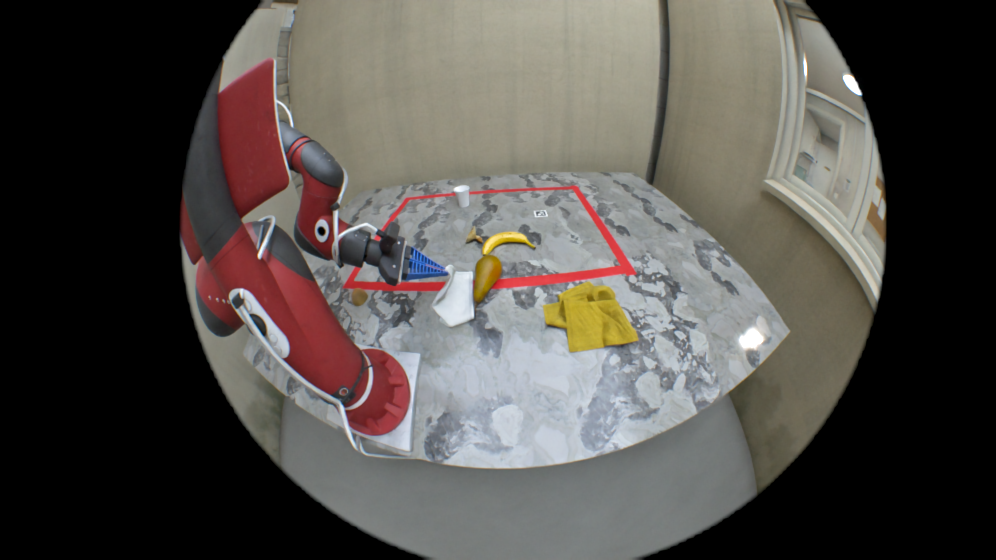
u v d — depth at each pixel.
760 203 0.637
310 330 0.150
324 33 0.537
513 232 0.712
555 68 1.061
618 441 0.223
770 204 0.575
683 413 0.236
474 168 1.358
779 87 0.345
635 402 0.285
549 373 0.358
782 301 0.470
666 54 1.108
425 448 0.200
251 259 0.082
